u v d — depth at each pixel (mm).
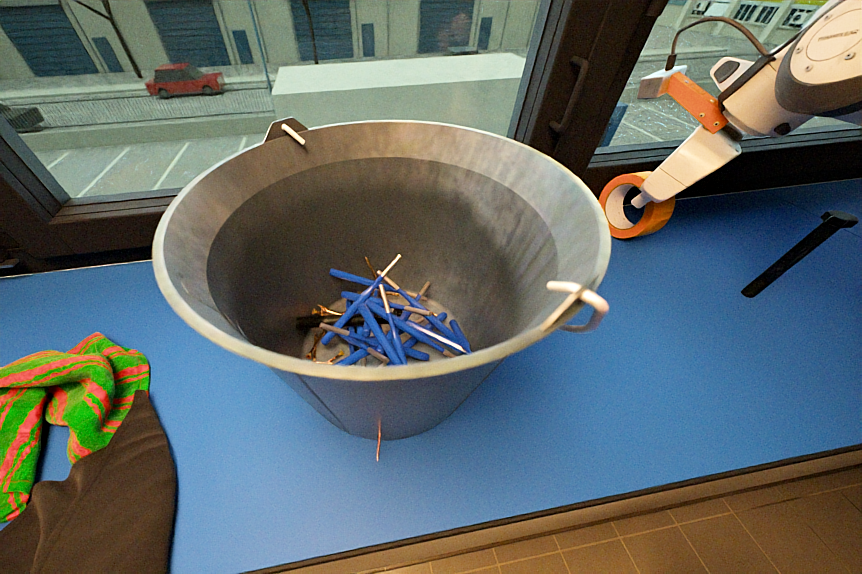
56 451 339
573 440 334
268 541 281
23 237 472
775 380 376
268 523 290
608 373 387
